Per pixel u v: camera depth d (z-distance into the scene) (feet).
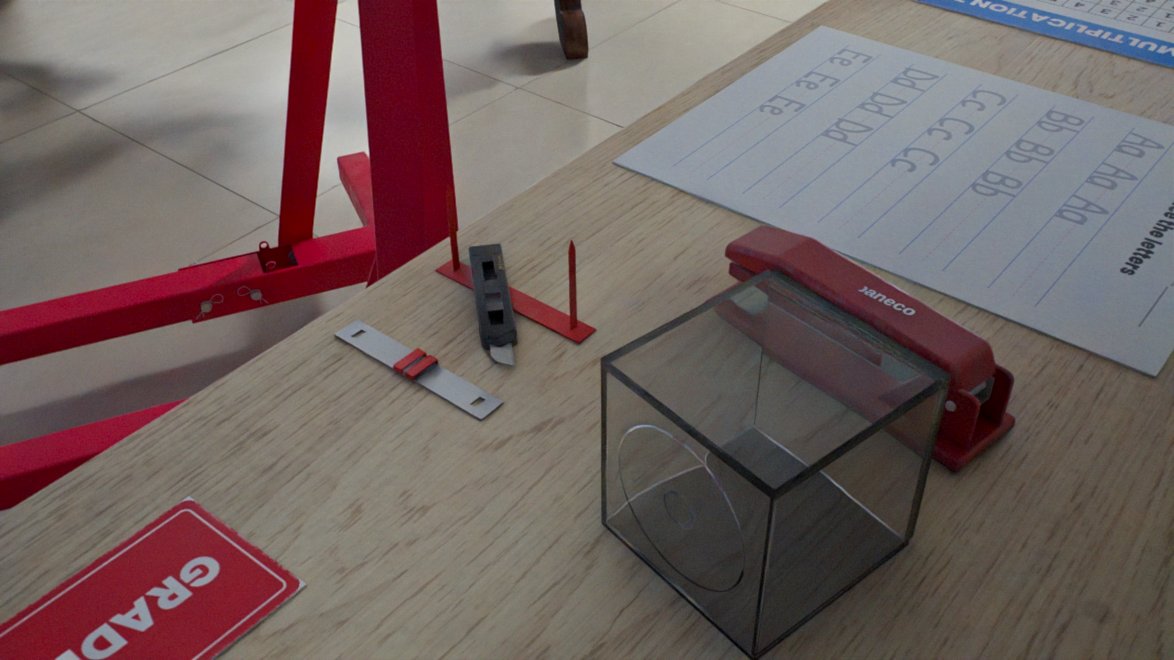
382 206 3.626
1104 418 1.496
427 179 4.275
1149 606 1.263
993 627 1.242
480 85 7.649
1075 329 1.633
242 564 1.315
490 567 1.311
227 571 1.307
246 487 1.412
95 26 8.416
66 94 7.584
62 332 5.030
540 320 1.660
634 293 1.715
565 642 1.231
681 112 2.155
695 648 1.223
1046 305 1.677
